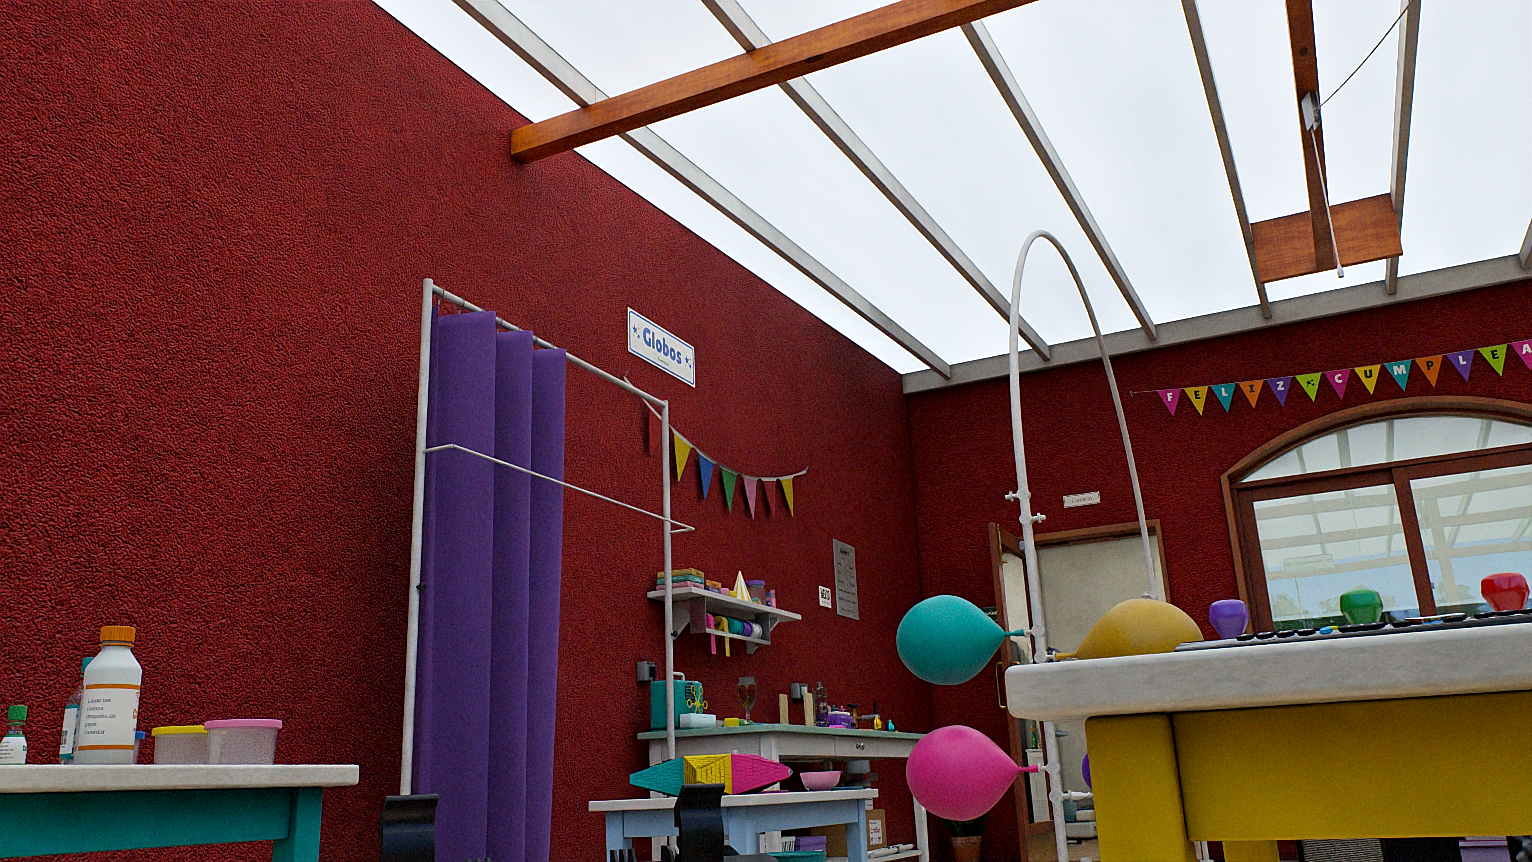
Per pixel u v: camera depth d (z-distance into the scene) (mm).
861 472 7674
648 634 5022
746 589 5576
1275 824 549
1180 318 7945
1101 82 4874
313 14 3825
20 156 2843
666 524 4701
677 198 5668
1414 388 7265
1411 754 532
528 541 3714
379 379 3818
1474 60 4900
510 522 3728
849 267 6669
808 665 6433
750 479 6099
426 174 4204
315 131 3745
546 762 3687
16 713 1369
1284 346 7666
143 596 2941
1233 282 7324
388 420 3823
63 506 2794
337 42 3904
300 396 3506
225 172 3394
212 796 1363
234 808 1386
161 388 3086
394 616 3702
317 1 3851
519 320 4562
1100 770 578
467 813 3348
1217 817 561
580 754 4451
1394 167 5696
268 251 3489
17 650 2643
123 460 2954
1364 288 7487
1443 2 4468
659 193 5603
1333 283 7463
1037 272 6937
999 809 7756
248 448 3304
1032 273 6948
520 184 4721
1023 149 5409
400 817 1032
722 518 5811
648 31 4329
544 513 3908
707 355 5959
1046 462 8181
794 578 6458
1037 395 8328
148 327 3081
